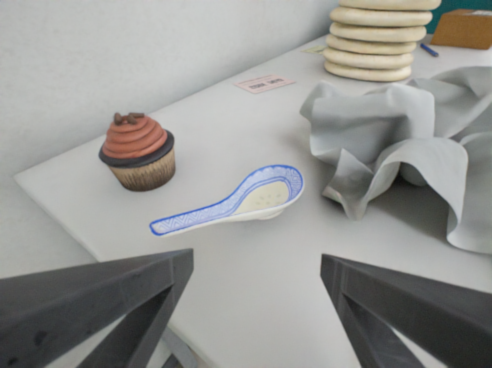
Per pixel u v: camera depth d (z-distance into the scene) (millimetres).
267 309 131
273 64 537
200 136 285
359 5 383
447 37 620
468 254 153
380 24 372
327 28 884
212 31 417
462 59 522
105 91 303
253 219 169
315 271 147
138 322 66
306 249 160
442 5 765
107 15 275
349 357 113
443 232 167
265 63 546
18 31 220
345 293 72
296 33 689
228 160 244
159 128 201
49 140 270
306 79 445
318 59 562
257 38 537
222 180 219
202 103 367
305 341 118
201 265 153
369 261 151
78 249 349
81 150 269
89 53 273
